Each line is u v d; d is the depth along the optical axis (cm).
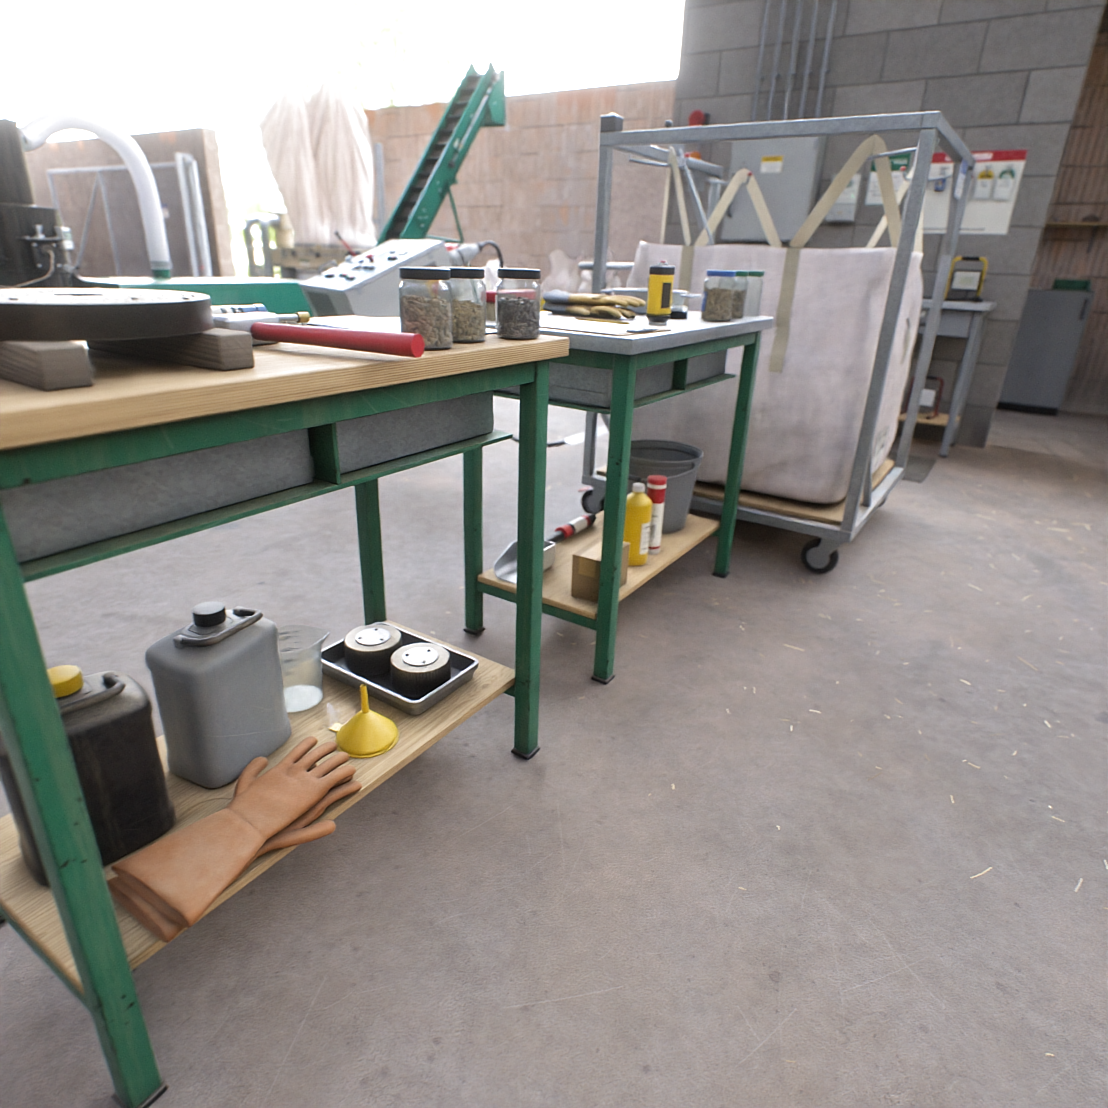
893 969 112.0
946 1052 100.4
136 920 94.1
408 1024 101.5
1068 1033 103.5
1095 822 143.6
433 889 123.1
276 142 741.4
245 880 101.5
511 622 213.2
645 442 245.4
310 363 87.8
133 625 203.9
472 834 135.0
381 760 125.2
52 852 72.9
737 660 197.3
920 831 139.7
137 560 245.4
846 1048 100.4
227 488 88.3
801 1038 101.5
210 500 86.7
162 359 85.2
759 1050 99.8
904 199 426.3
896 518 313.7
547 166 758.5
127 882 94.3
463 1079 95.0
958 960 113.8
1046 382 542.0
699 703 177.5
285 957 110.4
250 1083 93.7
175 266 1140.0
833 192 222.9
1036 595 243.7
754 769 155.1
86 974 80.3
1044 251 553.5
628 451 162.7
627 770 153.4
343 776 114.2
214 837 99.6
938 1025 103.9
